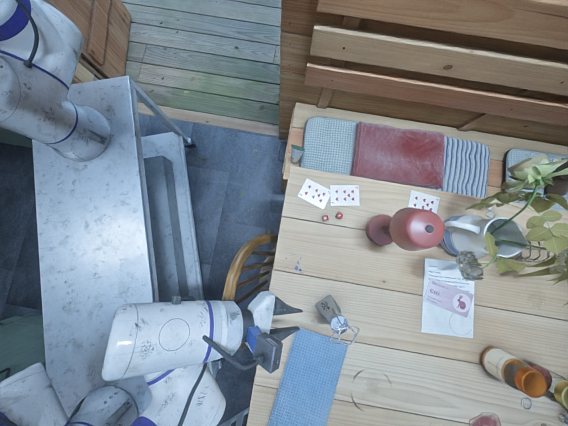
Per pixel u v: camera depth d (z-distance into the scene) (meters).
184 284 1.121
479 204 0.539
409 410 0.606
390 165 0.919
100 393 0.675
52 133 0.637
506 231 0.552
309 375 0.610
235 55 1.524
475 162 0.947
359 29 0.629
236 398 1.302
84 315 0.728
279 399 0.602
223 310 0.391
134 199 0.767
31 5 0.521
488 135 0.999
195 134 1.466
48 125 0.613
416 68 0.681
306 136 0.965
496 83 0.686
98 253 0.748
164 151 1.227
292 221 0.658
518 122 0.903
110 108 0.801
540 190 0.931
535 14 0.487
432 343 0.624
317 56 0.749
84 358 0.715
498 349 0.602
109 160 0.781
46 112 0.594
